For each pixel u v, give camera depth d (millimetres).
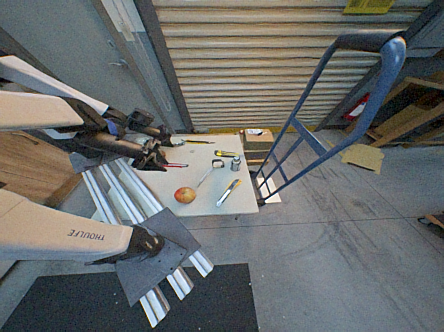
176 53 1039
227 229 1010
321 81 1301
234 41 990
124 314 706
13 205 112
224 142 699
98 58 1098
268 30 940
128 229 230
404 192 1237
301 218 1068
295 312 710
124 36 957
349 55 1106
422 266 848
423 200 1178
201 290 771
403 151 1659
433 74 1200
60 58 1085
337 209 1121
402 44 198
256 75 1220
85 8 851
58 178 1120
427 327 673
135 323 684
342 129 2036
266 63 1131
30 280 805
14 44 970
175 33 928
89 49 1041
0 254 110
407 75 1325
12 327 675
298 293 762
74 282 797
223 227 1020
